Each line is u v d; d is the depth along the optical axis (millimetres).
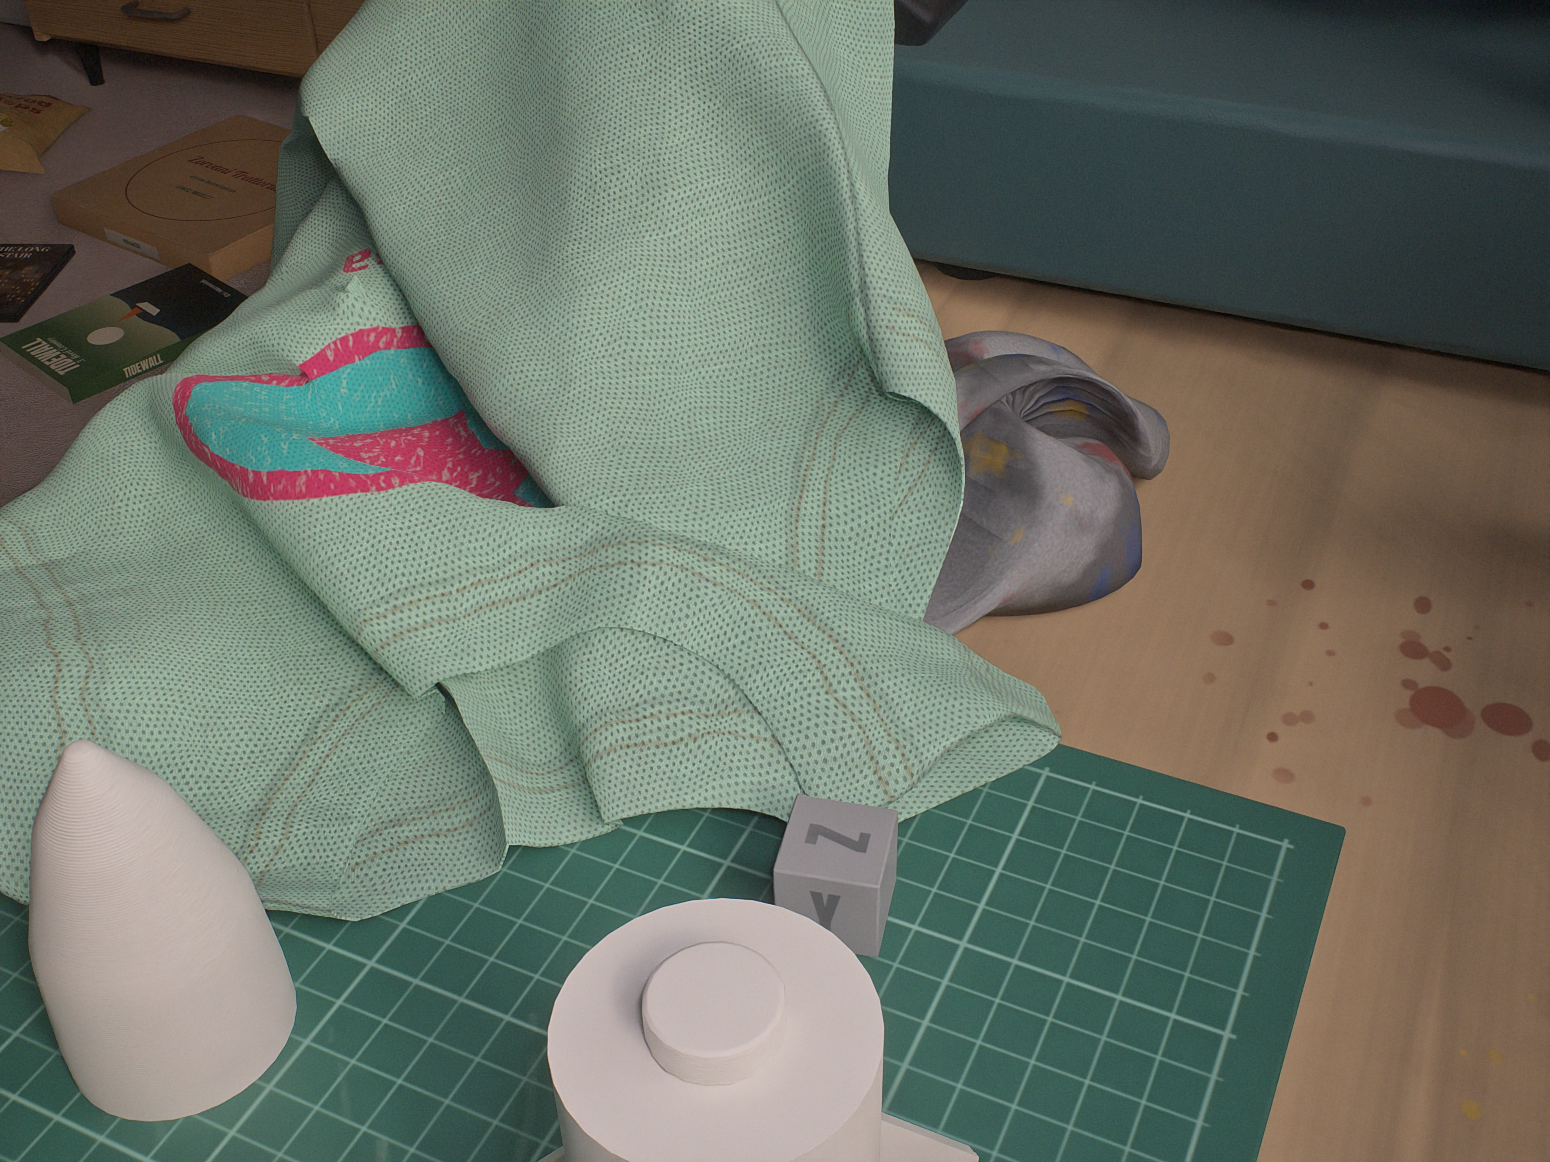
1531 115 437
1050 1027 299
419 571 362
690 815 342
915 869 329
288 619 390
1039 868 329
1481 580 403
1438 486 434
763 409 402
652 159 418
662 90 421
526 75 451
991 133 475
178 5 2464
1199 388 474
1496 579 403
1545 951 314
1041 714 358
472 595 362
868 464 385
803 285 411
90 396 1931
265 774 350
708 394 404
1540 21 491
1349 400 468
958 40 487
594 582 357
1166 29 491
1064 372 398
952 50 480
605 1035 197
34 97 2535
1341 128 437
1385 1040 299
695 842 336
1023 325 504
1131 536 393
